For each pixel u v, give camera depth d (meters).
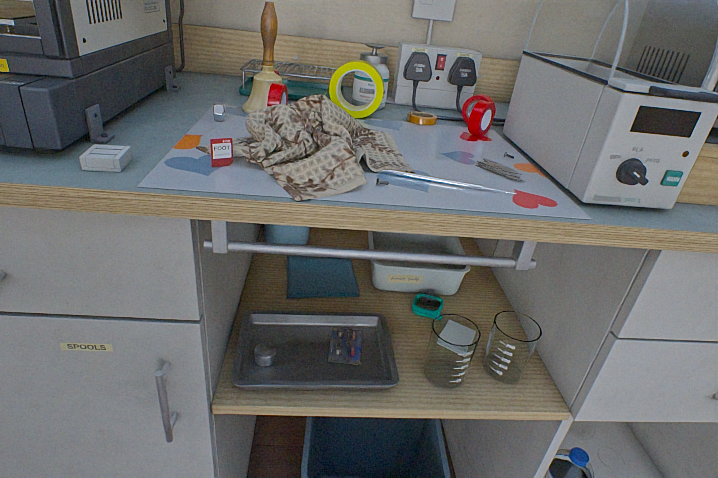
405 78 0.825
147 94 0.688
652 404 0.676
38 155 0.479
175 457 0.667
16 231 0.467
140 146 0.534
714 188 0.560
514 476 0.856
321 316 0.789
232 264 0.733
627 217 0.507
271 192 0.457
